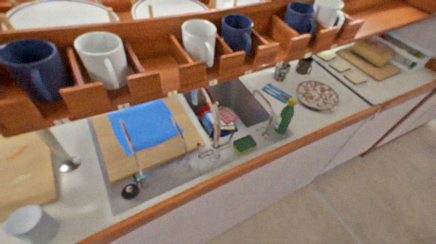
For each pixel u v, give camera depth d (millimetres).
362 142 1810
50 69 459
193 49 587
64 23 653
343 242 1728
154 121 1060
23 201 803
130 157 935
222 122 1315
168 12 774
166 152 966
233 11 664
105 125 1021
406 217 1909
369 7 980
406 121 1995
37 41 481
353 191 1994
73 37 520
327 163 1796
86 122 1044
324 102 1294
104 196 850
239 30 605
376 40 1517
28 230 671
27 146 926
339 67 1505
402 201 1992
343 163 2160
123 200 846
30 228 673
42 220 698
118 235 787
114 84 498
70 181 874
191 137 1028
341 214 1855
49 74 463
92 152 955
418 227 1872
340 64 1527
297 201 1877
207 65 601
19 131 461
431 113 2266
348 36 790
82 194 848
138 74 501
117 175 883
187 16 607
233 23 671
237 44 636
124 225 762
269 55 655
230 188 1091
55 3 668
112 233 755
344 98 1338
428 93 1627
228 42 637
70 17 674
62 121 486
